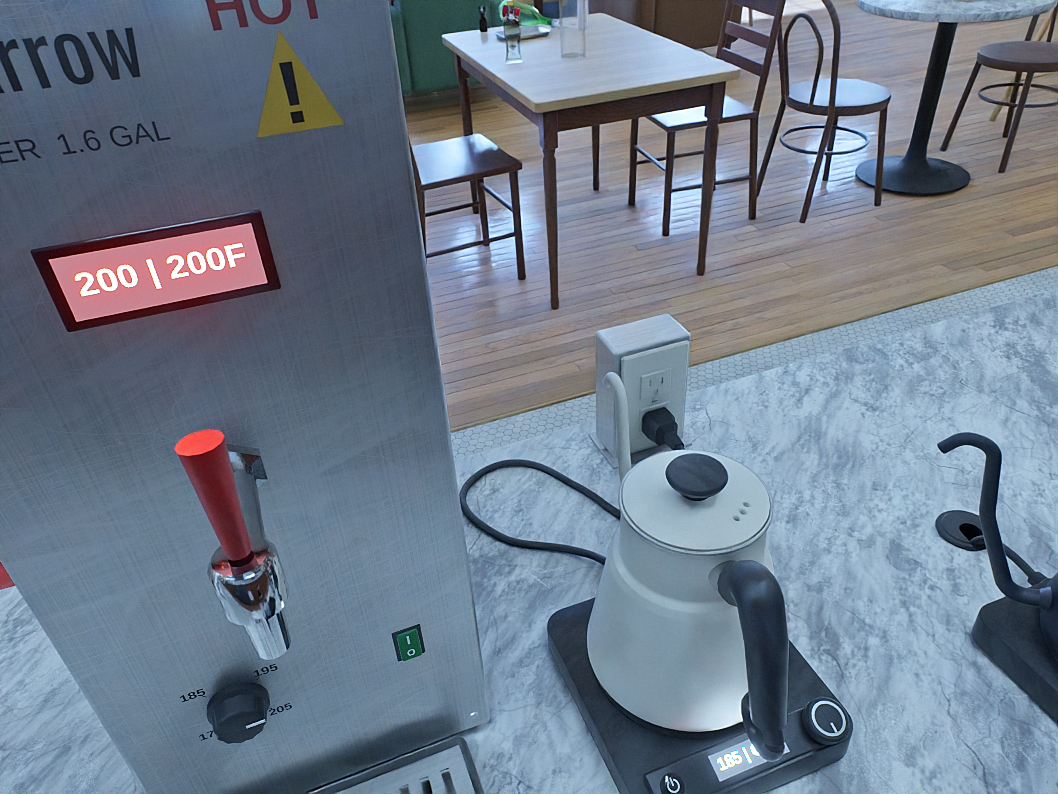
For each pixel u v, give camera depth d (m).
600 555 0.696
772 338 2.693
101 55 0.281
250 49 0.297
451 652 0.521
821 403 0.874
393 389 0.397
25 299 0.315
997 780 0.536
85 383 0.340
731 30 3.301
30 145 0.288
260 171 0.320
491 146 3.030
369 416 0.401
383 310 0.372
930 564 0.685
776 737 0.450
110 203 0.307
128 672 0.432
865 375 0.911
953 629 0.631
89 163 0.298
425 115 4.972
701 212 2.937
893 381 0.899
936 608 0.648
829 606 0.654
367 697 0.514
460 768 0.536
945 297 2.846
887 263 3.076
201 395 0.362
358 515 0.432
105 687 0.432
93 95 0.287
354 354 0.379
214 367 0.357
